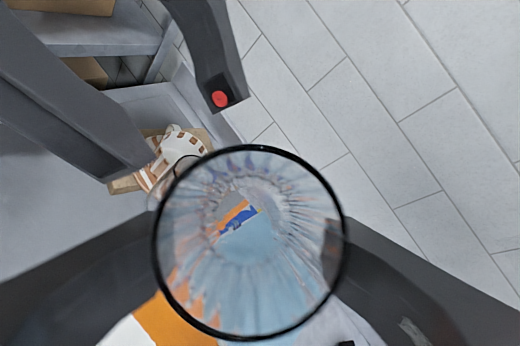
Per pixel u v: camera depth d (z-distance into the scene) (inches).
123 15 20.42
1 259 12.12
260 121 23.29
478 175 16.31
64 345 2.37
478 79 14.41
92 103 2.87
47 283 2.32
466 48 14.14
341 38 17.14
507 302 18.62
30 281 2.33
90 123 2.81
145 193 18.18
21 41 2.42
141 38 20.55
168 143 18.38
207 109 24.00
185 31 5.71
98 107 2.92
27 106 3.08
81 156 3.48
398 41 15.59
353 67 17.50
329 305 24.90
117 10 20.25
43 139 3.15
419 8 14.46
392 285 2.87
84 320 2.57
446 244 19.18
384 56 16.30
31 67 2.45
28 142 14.98
